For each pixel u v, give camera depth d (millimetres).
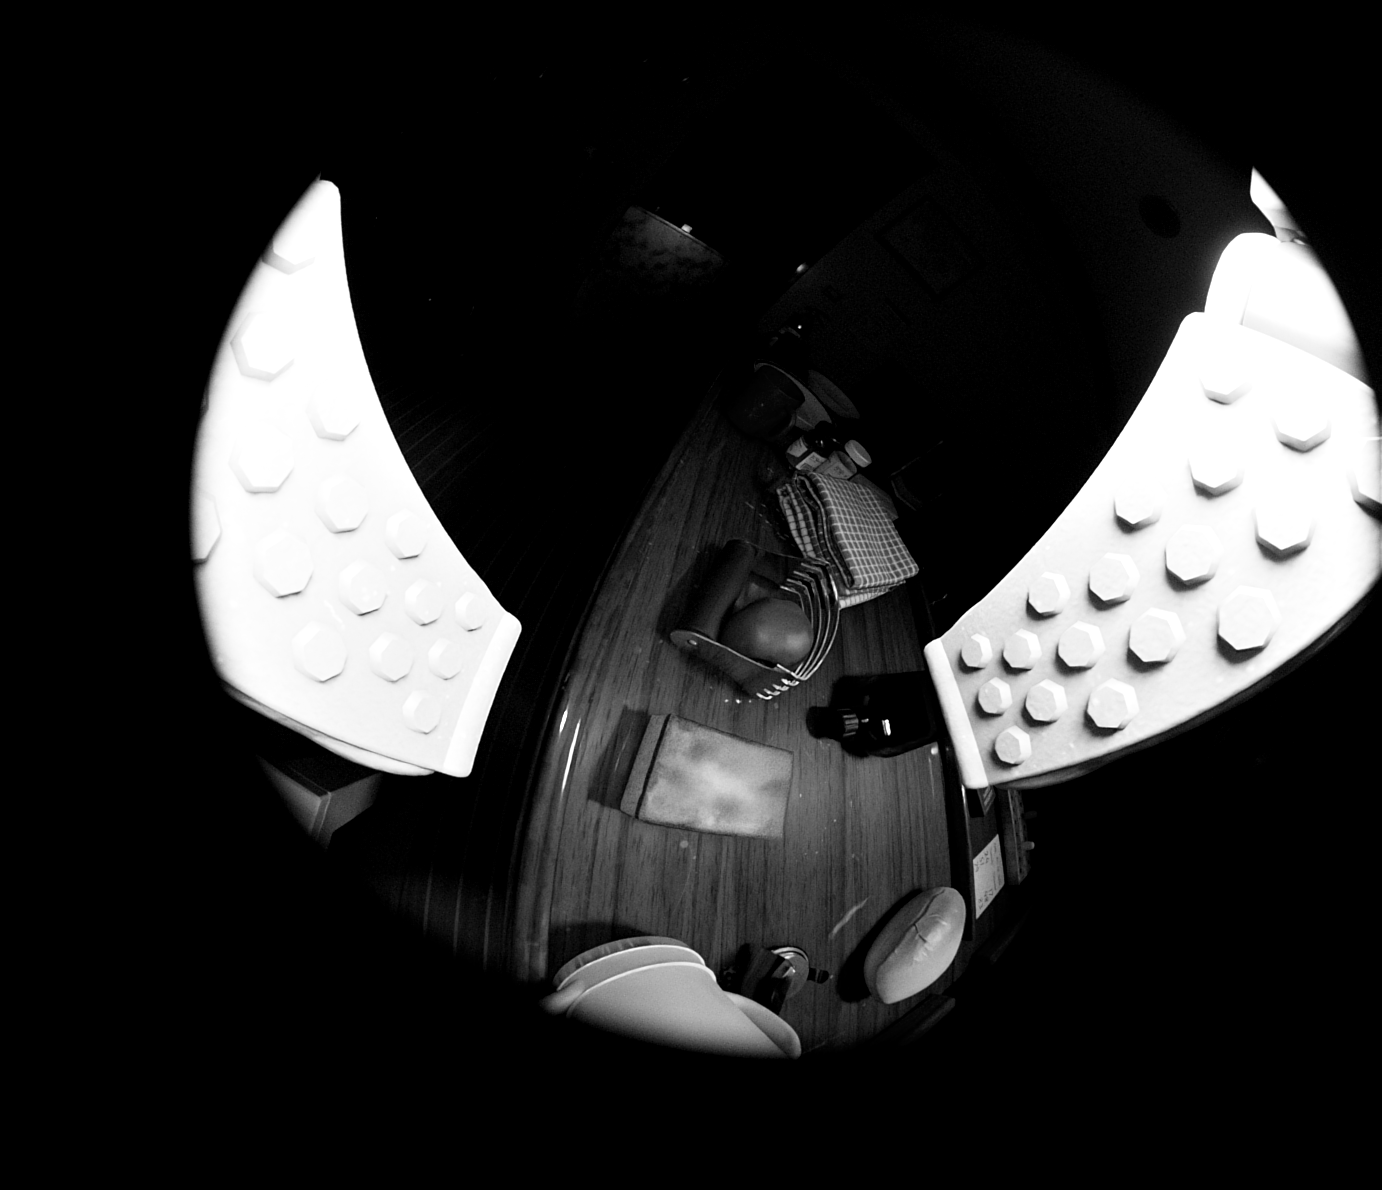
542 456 966
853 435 866
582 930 59
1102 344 1114
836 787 224
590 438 1161
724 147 1152
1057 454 2052
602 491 1079
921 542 742
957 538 2093
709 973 53
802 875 150
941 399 1915
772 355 728
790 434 582
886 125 772
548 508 895
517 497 833
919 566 645
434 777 268
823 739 252
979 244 1187
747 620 222
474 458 773
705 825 125
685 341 2233
